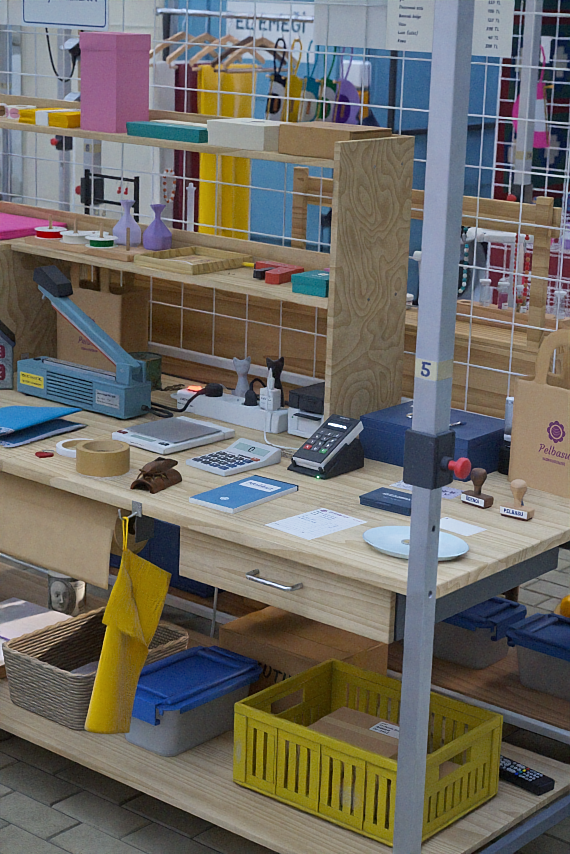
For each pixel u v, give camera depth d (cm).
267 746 314.0
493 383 349.2
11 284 387.1
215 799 315.8
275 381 363.6
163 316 406.7
